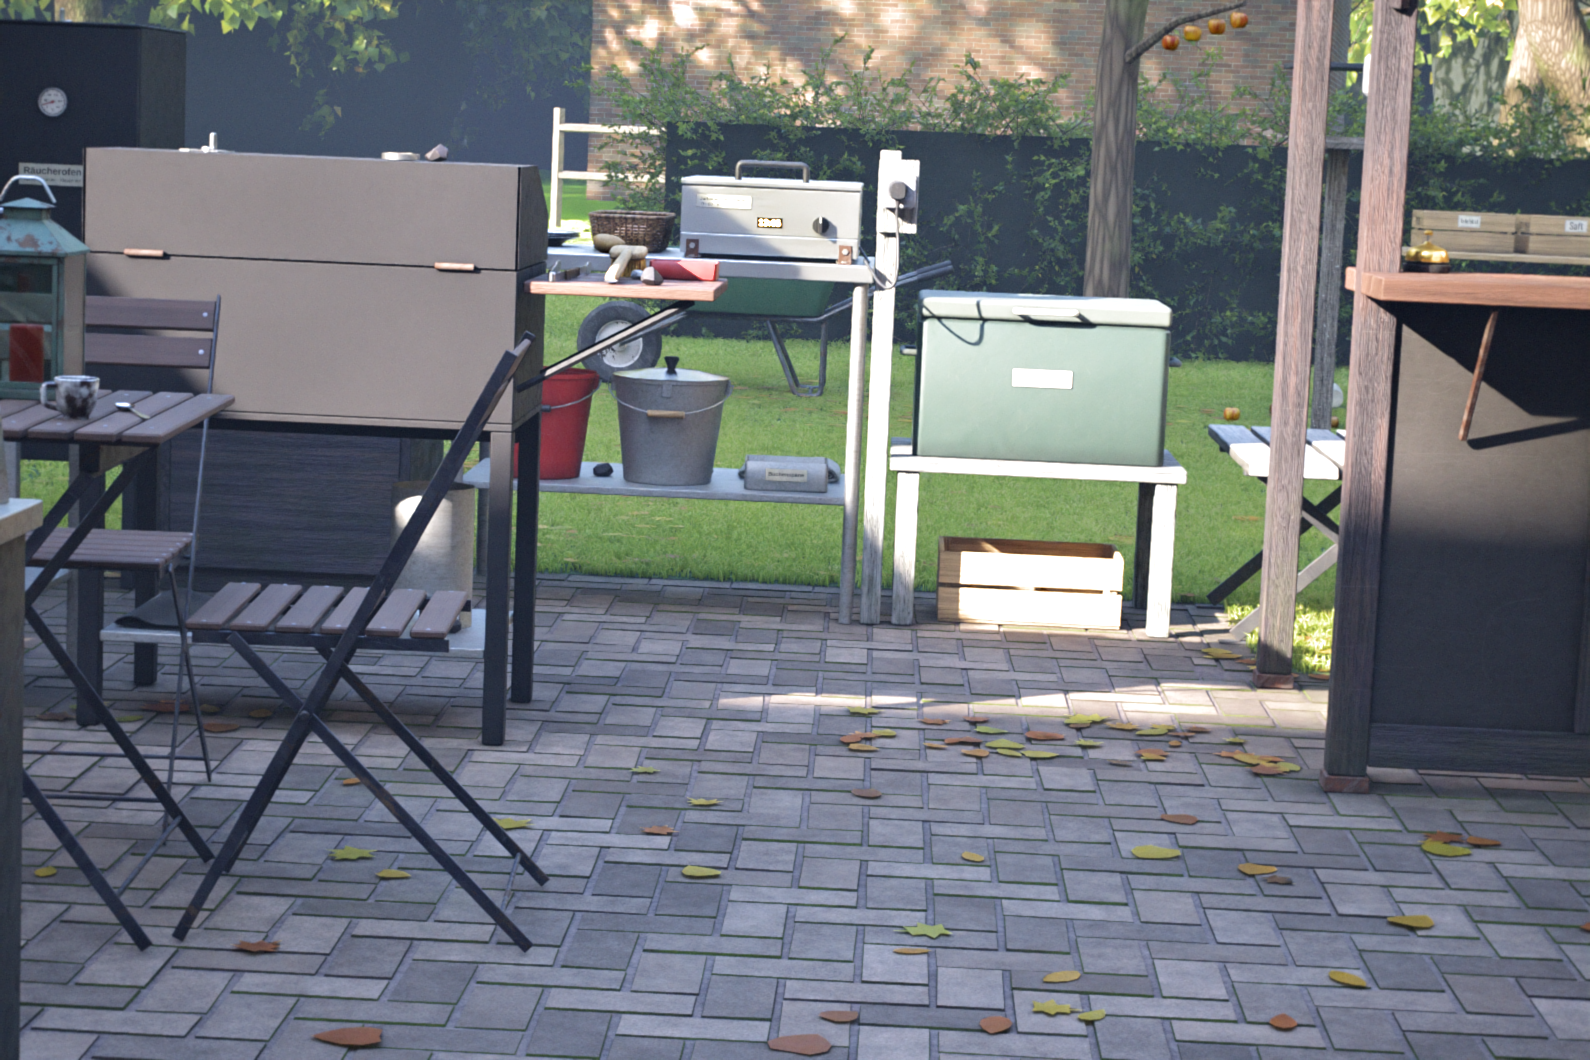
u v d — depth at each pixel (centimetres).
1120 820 538.6
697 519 897.8
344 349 570.6
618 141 1697.6
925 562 838.6
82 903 453.4
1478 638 566.1
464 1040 394.1
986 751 591.3
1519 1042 413.3
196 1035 390.9
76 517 626.2
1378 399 560.1
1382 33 551.8
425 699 623.0
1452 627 566.0
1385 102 553.4
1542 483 562.1
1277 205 1682.8
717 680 658.5
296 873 475.7
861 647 708.1
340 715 602.0
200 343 518.4
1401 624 566.3
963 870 496.7
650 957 437.1
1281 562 673.9
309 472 741.7
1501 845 531.5
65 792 526.5
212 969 421.7
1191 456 1163.6
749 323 1704.9
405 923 449.1
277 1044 388.6
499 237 567.0
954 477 1047.7
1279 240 1672.2
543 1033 398.1
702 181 731.2
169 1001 405.7
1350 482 562.1
